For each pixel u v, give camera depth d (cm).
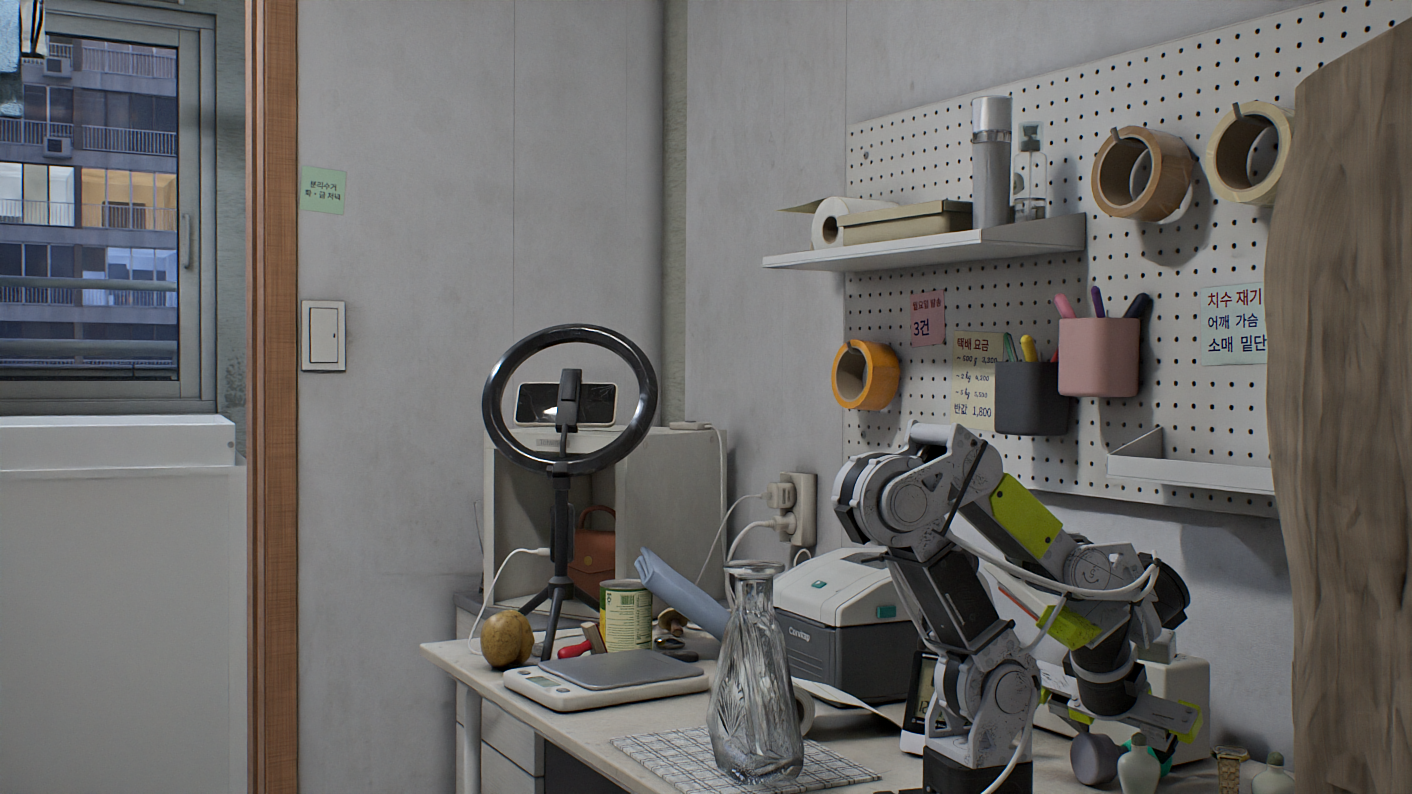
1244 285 141.1
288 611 227.5
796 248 220.2
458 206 241.6
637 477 211.9
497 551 228.4
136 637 265.5
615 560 210.9
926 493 111.3
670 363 259.4
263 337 225.2
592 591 226.1
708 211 245.9
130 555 264.7
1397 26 86.2
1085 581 117.6
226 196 383.2
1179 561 151.4
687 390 253.5
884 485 111.4
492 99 244.3
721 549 233.7
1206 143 145.4
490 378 199.4
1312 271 91.3
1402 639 86.6
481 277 244.1
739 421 236.6
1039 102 167.7
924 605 117.9
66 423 300.8
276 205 224.8
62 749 260.7
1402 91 85.6
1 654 256.1
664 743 143.5
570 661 172.7
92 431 261.4
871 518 110.8
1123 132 148.0
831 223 189.0
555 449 217.1
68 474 259.5
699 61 248.6
